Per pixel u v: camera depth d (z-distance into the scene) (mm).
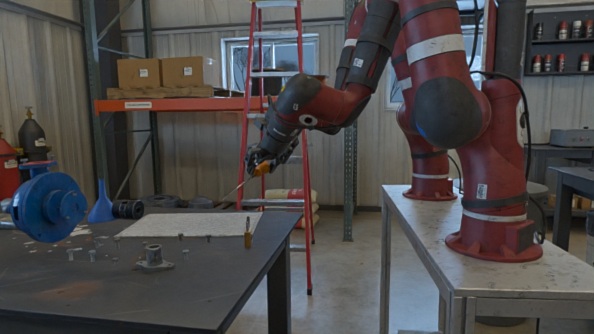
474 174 879
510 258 817
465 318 710
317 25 4651
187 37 4977
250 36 2838
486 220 858
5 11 3807
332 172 4849
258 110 4747
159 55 5083
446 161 1453
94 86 3963
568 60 4185
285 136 979
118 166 4979
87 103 4910
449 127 715
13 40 3897
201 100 3772
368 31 905
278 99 931
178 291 737
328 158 4853
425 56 711
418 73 729
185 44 4995
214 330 604
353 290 2641
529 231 868
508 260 817
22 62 4000
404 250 3418
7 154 3533
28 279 801
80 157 4788
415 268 3011
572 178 2212
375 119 4677
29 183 833
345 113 929
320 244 3606
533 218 2051
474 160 879
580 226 4087
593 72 4050
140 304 687
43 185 854
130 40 5119
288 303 1308
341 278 2840
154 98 3911
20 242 1046
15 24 3913
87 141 4923
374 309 2377
